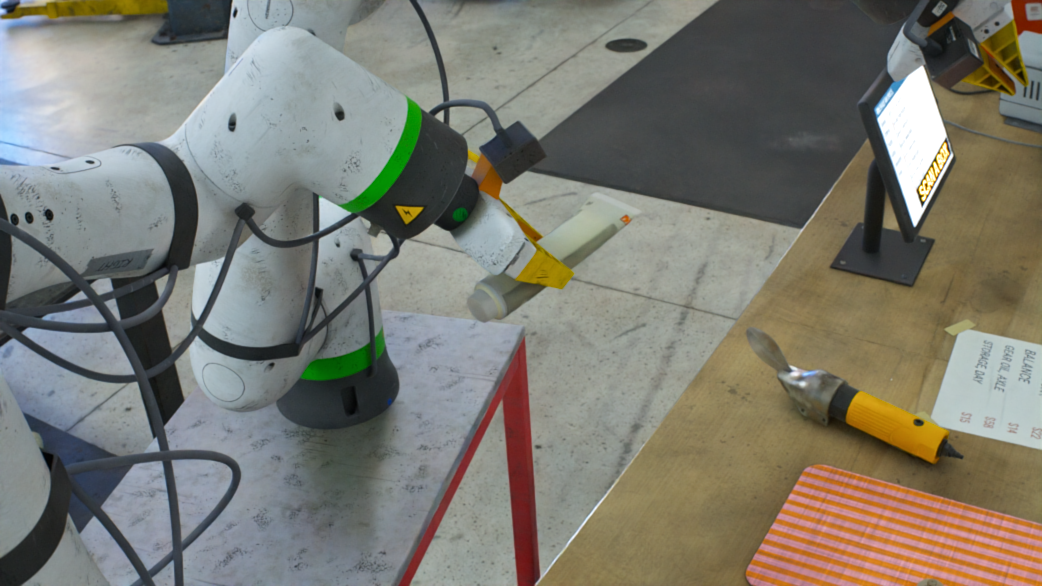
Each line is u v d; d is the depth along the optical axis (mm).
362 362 1435
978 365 1445
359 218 1413
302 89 883
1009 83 1005
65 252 820
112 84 5135
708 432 1375
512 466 1719
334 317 1224
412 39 5299
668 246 3635
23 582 597
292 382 1265
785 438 1356
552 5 5584
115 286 2181
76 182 837
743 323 1558
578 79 4785
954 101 2129
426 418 1460
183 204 909
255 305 1163
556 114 4503
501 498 2729
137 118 4769
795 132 4259
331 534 1294
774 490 1283
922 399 1397
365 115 914
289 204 1120
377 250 3716
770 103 4486
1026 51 2002
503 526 2650
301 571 1247
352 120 908
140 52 5464
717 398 1428
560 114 4501
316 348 1302
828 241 1722
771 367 1473
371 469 1384
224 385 1222
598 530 1250
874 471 1296
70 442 2641
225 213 942
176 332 3391
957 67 919
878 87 1485
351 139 911
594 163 4124
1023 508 1222
